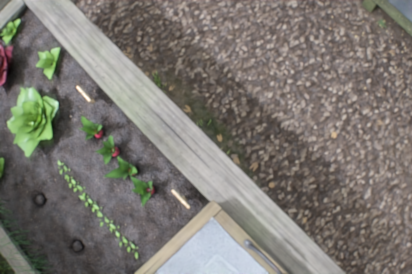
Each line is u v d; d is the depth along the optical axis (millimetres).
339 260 1542
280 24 1753
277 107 1687
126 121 1168
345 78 1678
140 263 1089
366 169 1599
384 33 1699
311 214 1589
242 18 1777
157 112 1107
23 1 1238
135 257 1096
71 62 1226
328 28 1729
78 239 1136
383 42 1692
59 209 1140
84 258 1105
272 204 1031
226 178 1055
